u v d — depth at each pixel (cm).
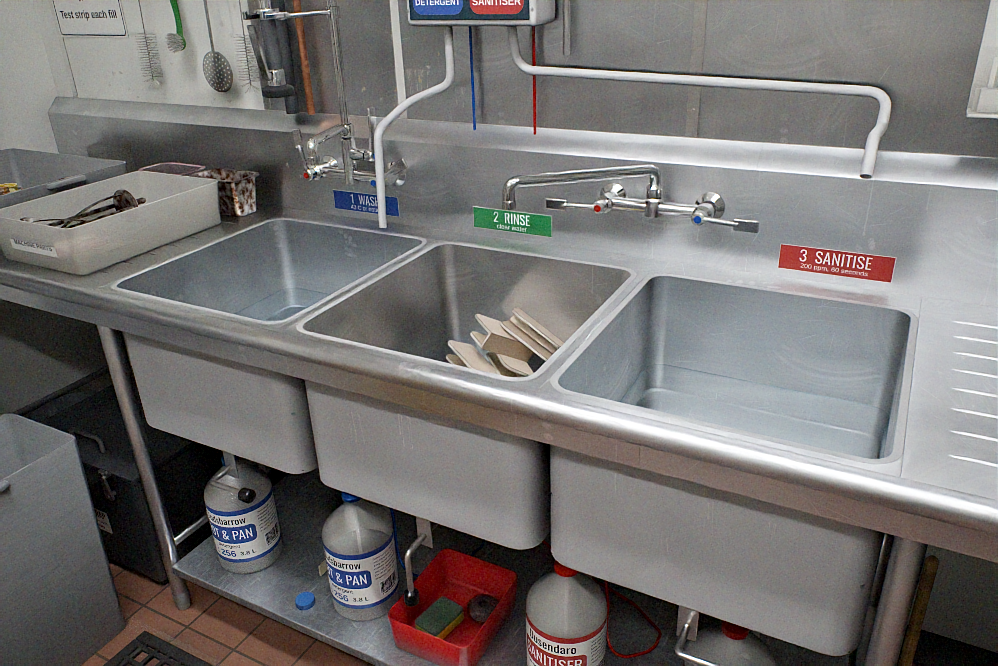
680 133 155.0
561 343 170.3
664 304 157.1
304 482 220.6
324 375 131.0
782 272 151.1
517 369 165.1
